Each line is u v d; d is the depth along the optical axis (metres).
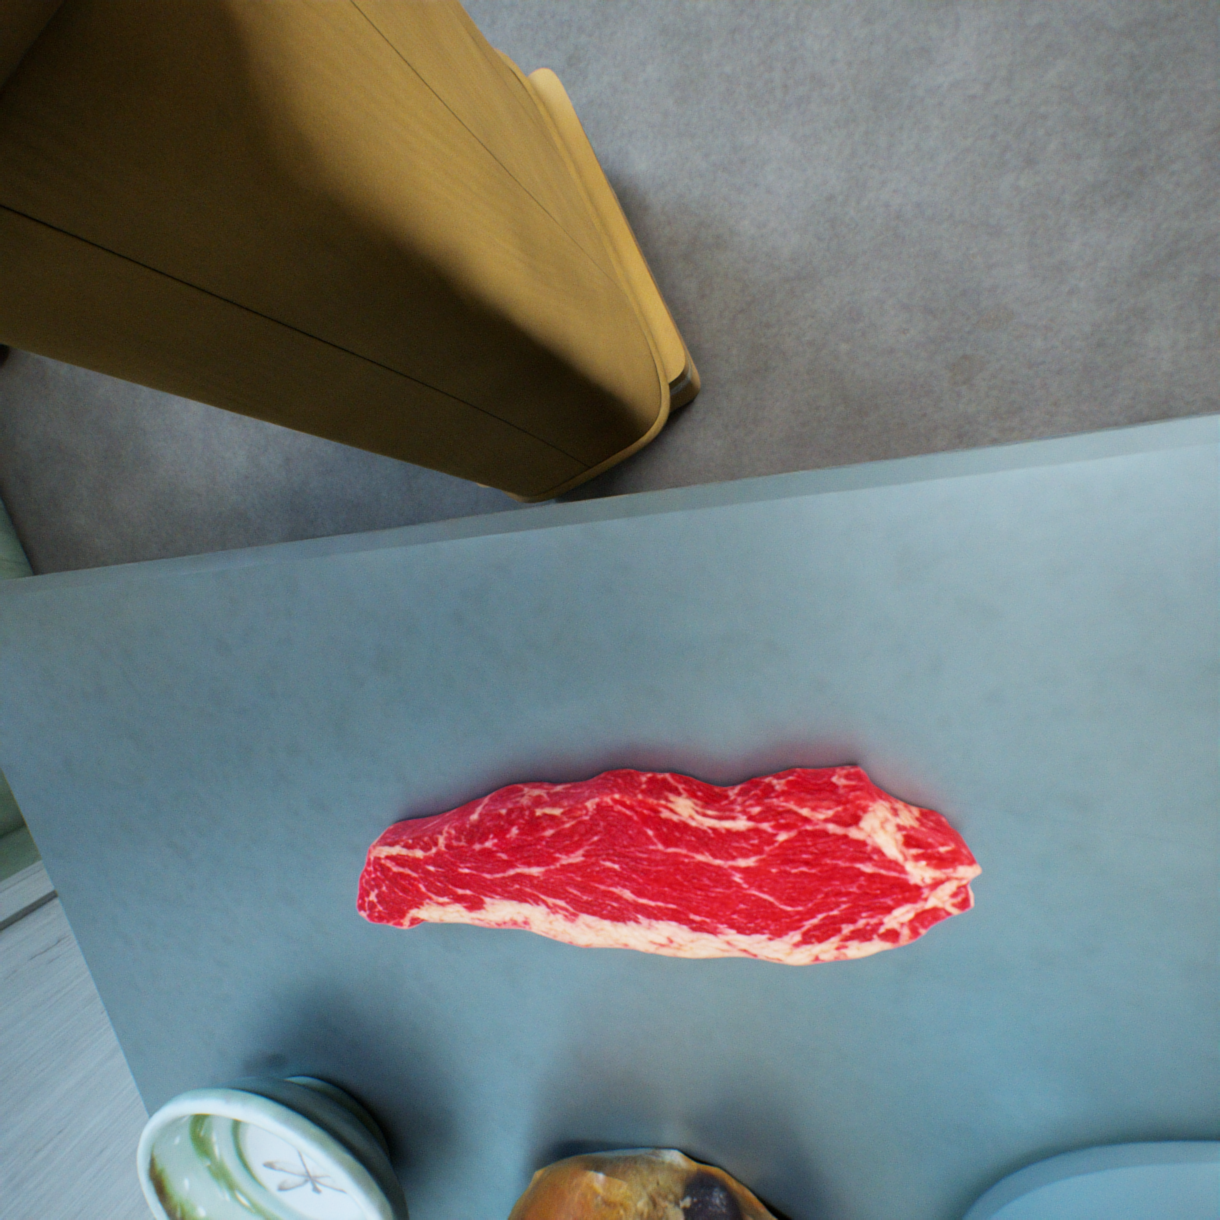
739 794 0.107
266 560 0.129
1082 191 0.712
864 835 0.097
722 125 0.788
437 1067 0.161
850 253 0.788
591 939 0.120
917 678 0.097
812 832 0.100
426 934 0.148
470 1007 0.151
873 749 0.103
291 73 0.211
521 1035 0.148
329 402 0.377
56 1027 0.696
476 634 0.118
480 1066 0.156
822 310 0.815
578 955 0.136
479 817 0.119
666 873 0.109
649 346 0.671
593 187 0.654
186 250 0.233
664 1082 0.139
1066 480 0.084
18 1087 0.626
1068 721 0.093
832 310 0.812
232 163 0.210
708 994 0.128
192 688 0.145
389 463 1.069
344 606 0.126
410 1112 0.169
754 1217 0.133
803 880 0.103
